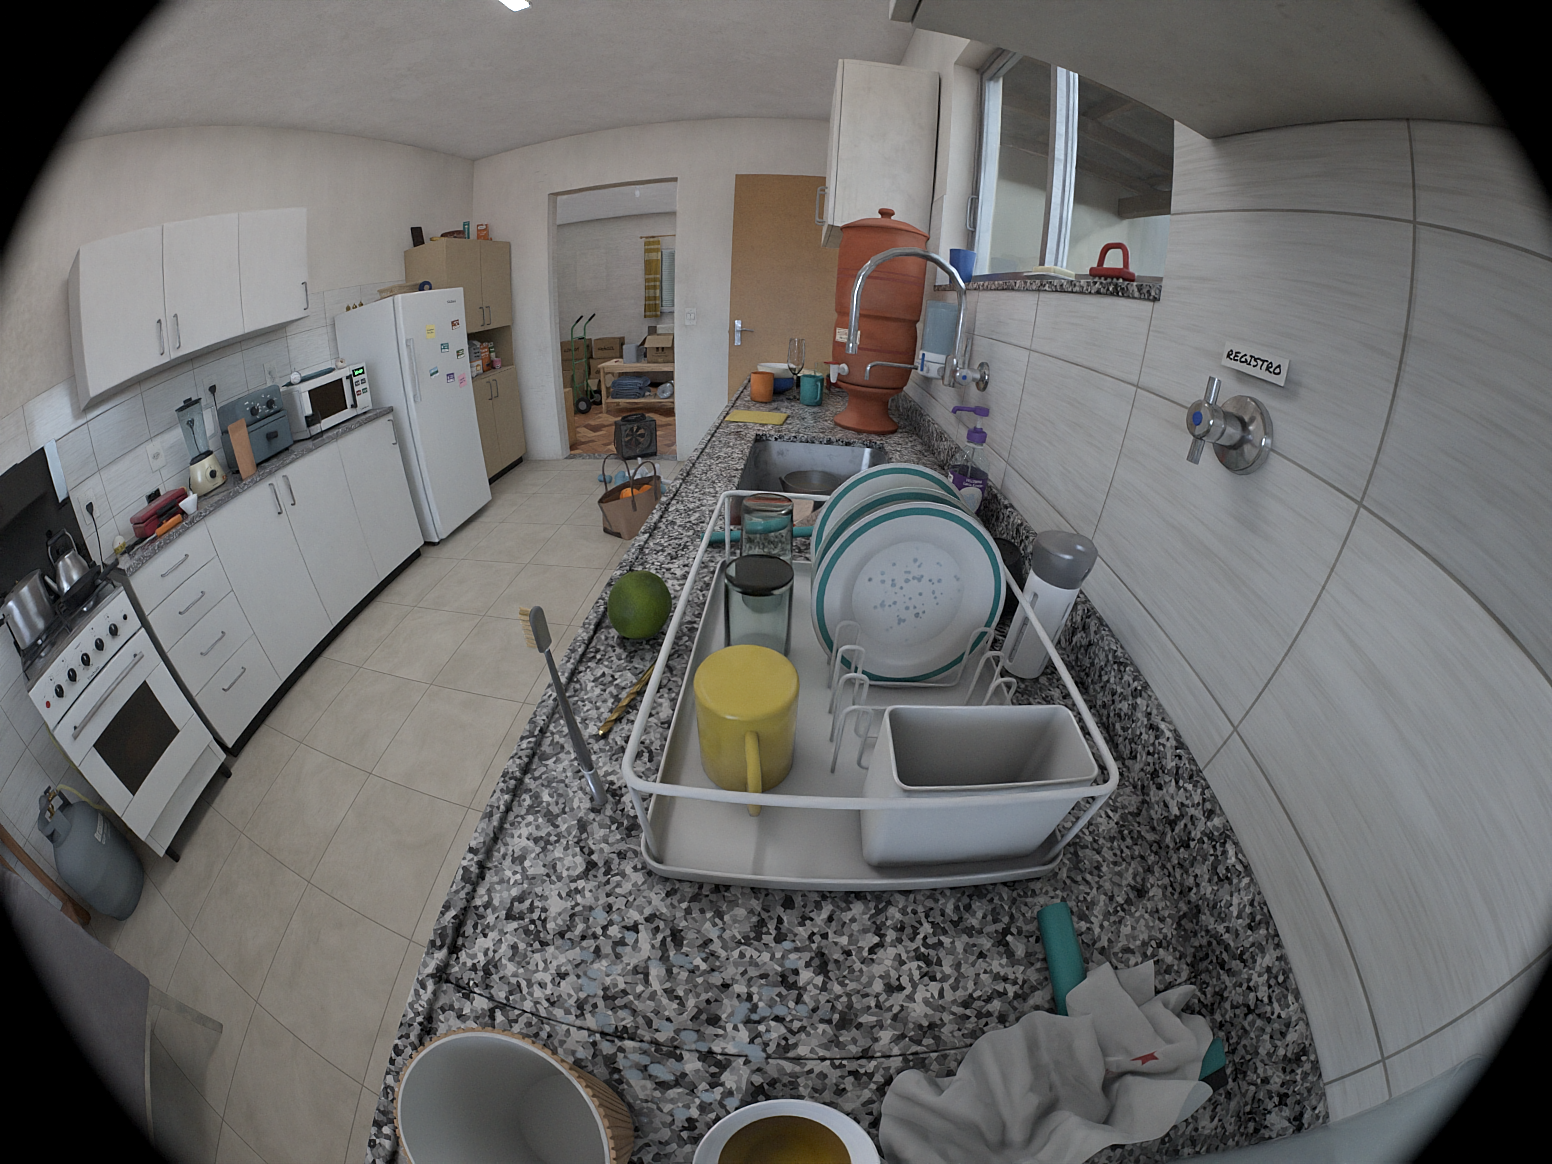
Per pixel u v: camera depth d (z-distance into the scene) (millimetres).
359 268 1661
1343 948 95
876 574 437
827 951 258
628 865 301
